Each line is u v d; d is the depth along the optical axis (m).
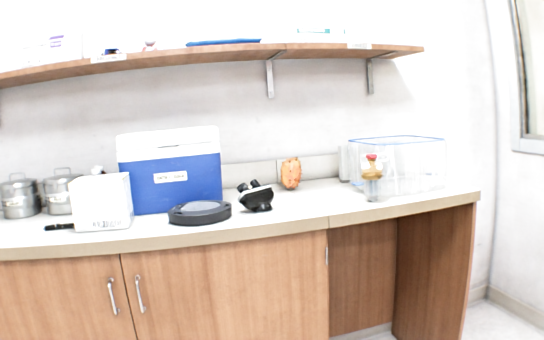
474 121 1.923
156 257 1.070
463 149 1.925
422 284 1.644
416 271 1.694
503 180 1.949
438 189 1.334
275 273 1.150
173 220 1.141
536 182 1.689
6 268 0.975
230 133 1.659
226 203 1.224
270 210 1.237
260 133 1.685
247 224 1.107
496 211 2.023
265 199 1.239
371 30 1.734
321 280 1.185
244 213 1.232
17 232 1.103
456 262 1.394
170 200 1.299
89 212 1.097
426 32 1.798
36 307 1.007
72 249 0.996
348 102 1.752
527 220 1.766
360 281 1.854
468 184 1.961
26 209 1.316
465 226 1.335
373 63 1.756
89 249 1.007
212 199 1.329
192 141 1.287
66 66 1.220
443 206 1.229
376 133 1.800
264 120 1.682
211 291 1.116
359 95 1.759
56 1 1.423
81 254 1.003
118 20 1.498
